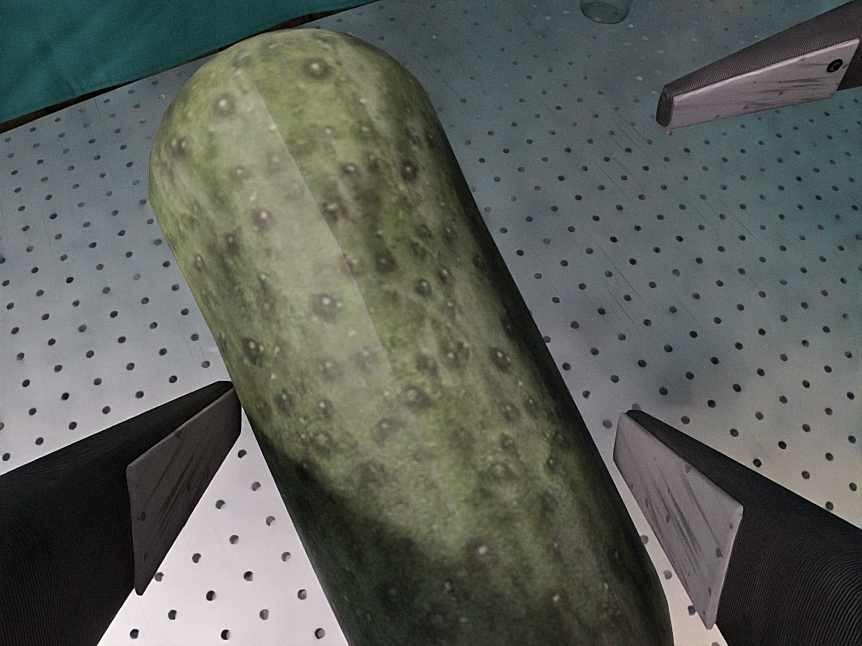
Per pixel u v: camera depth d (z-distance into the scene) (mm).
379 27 621
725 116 129
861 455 401
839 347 442
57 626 51
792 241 491
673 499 83
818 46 117
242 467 394
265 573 362
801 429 410
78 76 554
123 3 516
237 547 369
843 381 428
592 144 541
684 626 349
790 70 119
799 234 495
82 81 560
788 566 57
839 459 399
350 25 623
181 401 90
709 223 498
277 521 378
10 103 542
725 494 70
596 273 472
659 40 620
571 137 544
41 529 50
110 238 484
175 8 547
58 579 52
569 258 478
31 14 488
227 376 426
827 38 116
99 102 565
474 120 553
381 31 618
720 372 431
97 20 517
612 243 486
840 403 420
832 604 50
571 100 569
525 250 482
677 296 463
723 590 69
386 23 625
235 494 386
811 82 124
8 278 465
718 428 410
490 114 557
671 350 442
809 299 463
